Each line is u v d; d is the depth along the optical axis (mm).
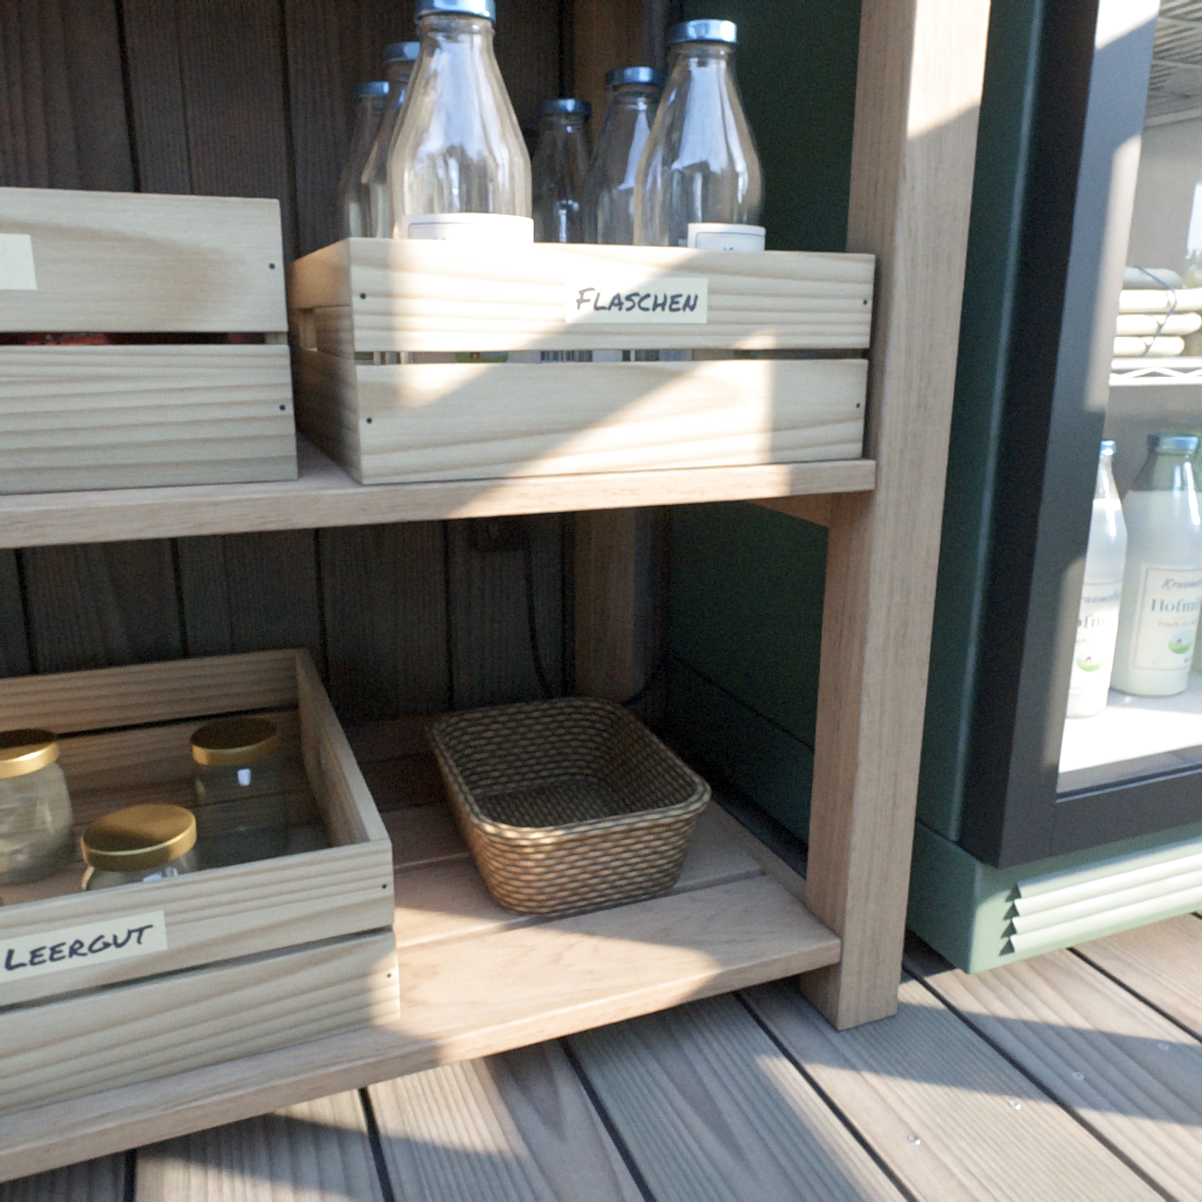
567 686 1313
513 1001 707
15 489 536
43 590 1060
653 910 816
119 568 1082
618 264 595
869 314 666
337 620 1181
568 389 602
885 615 716
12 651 1061
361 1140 692
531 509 603
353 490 562
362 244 541
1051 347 680
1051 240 672
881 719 737
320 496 556
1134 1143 692
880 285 667
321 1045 663
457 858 901
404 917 805
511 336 582
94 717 980
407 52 687
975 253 735
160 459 559
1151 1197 650
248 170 1037
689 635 1217
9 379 523
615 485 619
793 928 793
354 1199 645
